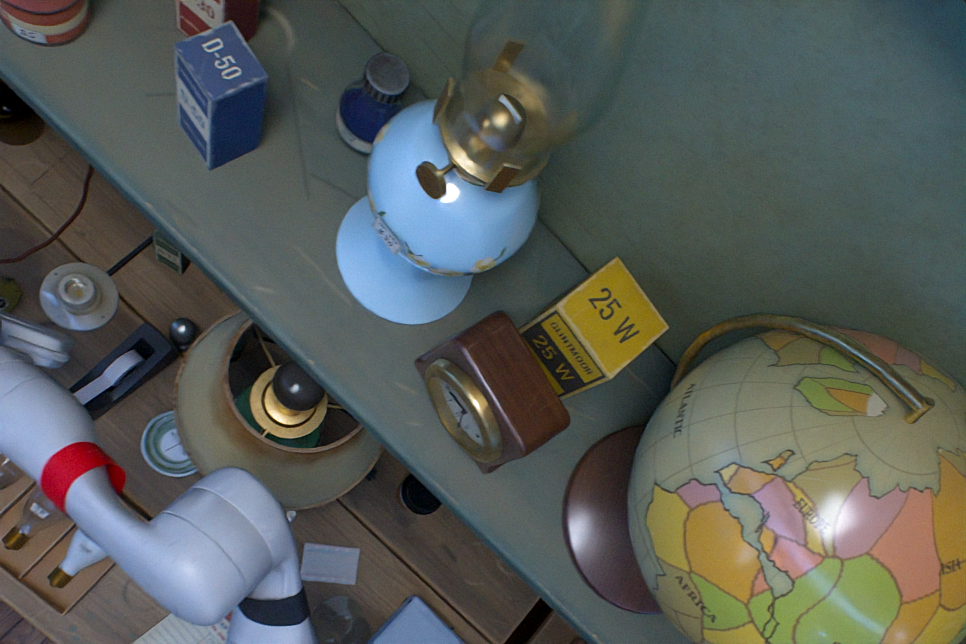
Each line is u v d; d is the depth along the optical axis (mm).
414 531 1321
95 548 1104
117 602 1155
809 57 447
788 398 445
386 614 1289
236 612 743
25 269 1162
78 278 1144
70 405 662
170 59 623
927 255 492
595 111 584
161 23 624
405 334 665
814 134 481
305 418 973
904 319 540
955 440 434
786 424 437
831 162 488
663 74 520
